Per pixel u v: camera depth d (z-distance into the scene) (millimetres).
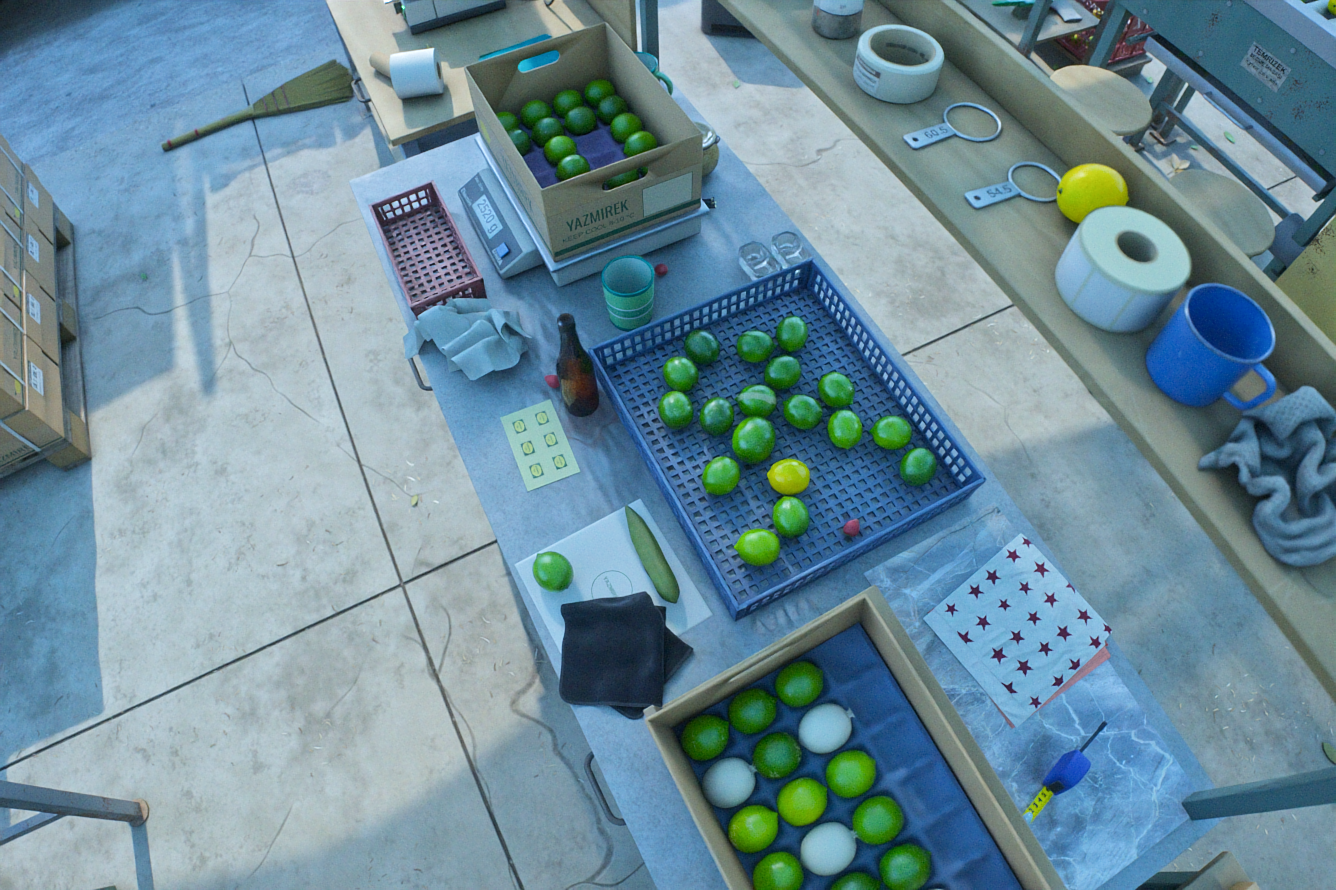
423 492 2143
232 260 2587
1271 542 578
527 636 1948
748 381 1307
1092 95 1985
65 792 1496
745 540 1120
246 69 3139
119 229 2696
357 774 1792
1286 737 1757
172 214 2717
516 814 1748
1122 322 675
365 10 1934
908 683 897
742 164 1564
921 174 790
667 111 1336
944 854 887
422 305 1342
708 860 971
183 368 2372
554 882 1677
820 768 947
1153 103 2593
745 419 1208
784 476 1164
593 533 1190
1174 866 1636
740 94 2921
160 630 1965
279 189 2749
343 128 2900
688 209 1389
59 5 3576
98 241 2672
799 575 1078
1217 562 1985
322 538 2084
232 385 2334
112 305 2515
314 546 2073
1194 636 1892
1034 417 2213
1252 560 581
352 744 1826
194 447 2231
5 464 2045
